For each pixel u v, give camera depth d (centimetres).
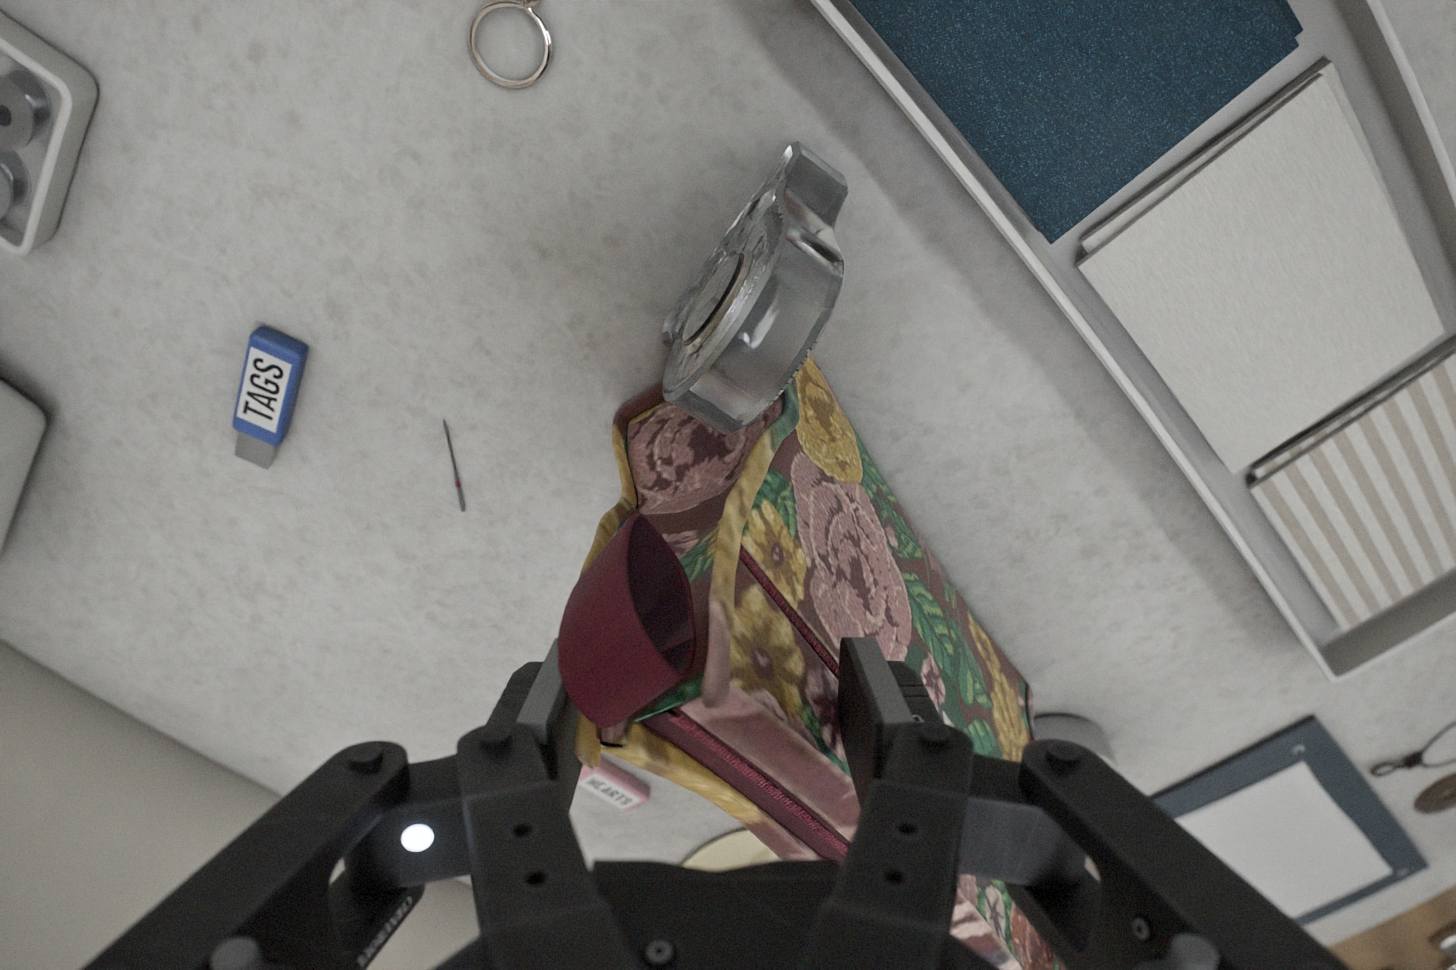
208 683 34.0
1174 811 36.8
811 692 16.2
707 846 39.5
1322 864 39.8
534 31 18.9
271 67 19.4
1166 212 19.9
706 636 14.7
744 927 8.7
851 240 21.8
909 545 24.2
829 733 16.2
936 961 7.3
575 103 19.9
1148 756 34.8
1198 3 17.0
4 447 23.0
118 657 33.4
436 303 23.2
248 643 32.3
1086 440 25.3
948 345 23.5
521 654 31.9
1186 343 22.0
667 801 37.7
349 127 20.3
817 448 21.2
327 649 32.2
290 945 9.1
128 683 34.4
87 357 24.5
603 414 25.3
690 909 9.0
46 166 19.5
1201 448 24.8
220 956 7.8
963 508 27.0
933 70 18.2
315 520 28.2
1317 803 36.4
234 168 20.9
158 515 28.4
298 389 24.8
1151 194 19.9
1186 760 35.0
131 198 21.4
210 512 28.2
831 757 16.0
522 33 19.0
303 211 21.7
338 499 27.6
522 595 30.0
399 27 18.9
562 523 27.9
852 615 19.0
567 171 20.9
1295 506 25.2
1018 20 17.5
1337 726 33.6
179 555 29.5
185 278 22.9
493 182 21.1
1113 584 28.8
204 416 25.7
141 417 25.8
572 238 22.0
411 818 11.4
